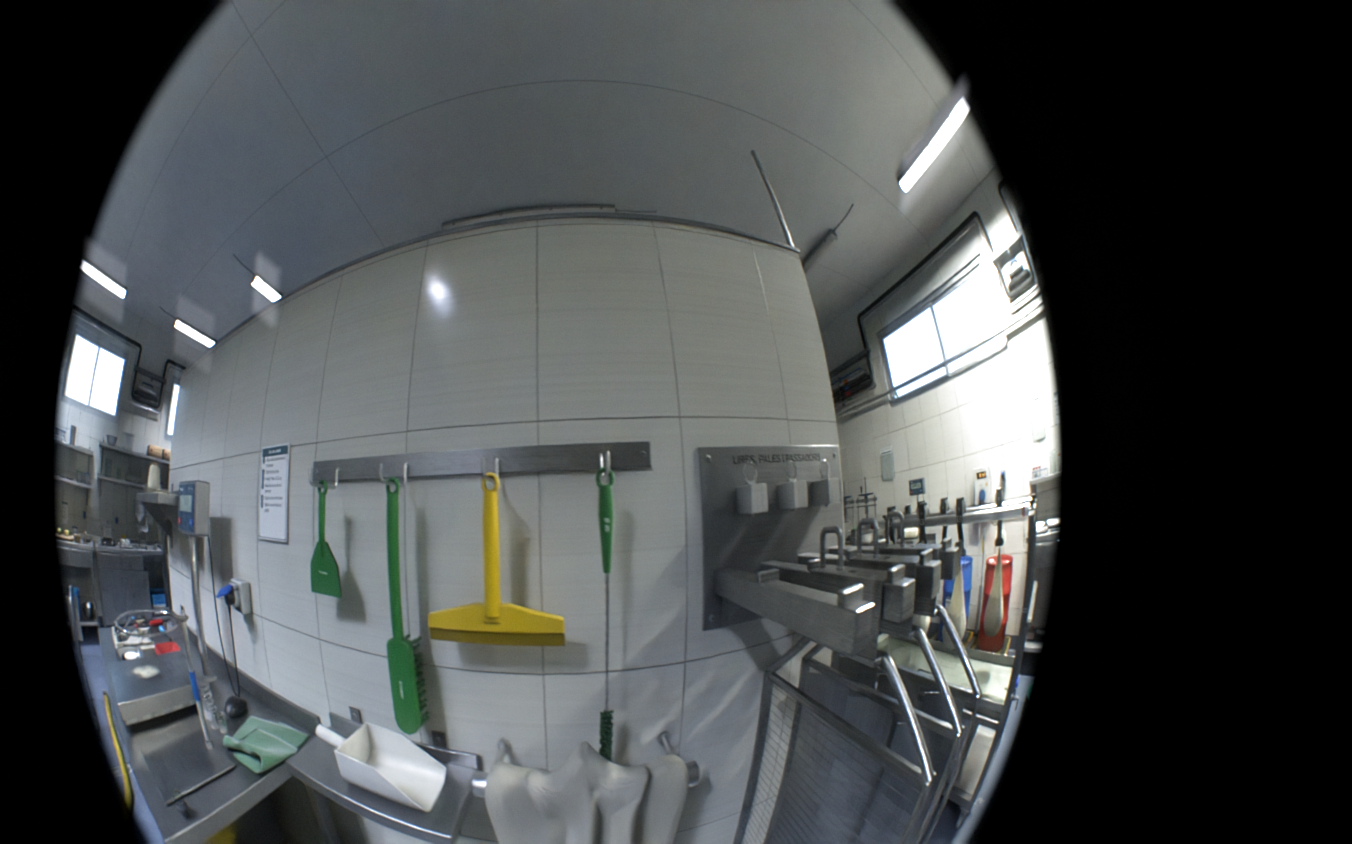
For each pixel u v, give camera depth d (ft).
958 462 3.791
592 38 3.139
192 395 2.301
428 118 4.370
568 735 1.784
